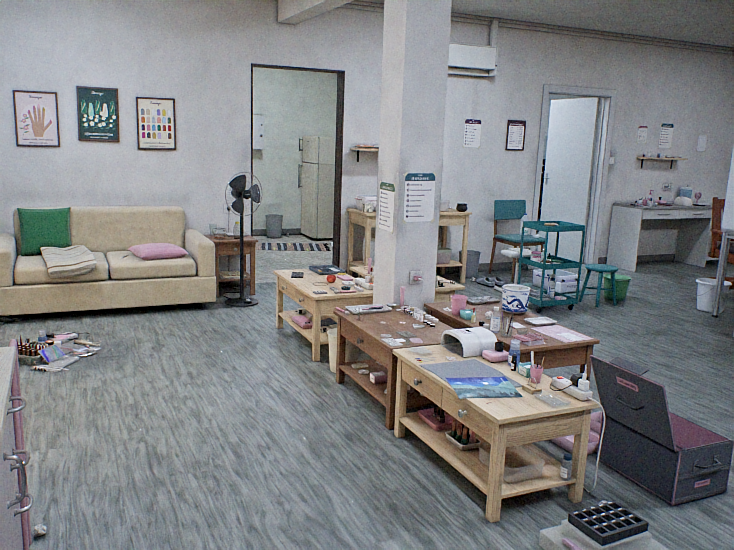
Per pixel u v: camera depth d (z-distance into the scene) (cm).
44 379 402.1
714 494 295.0
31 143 566.2
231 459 312.4
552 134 898.4
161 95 600.7
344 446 329.6
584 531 241.3
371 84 678.9
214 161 631.3
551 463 296.1
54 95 565.8
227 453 318.1
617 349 502.4
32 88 559.0
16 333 488.2
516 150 765.8
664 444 285.3
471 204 756.1
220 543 248.5
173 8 590.2
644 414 288.8
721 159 901.4
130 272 537.5
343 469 306.8
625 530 238.4
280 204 992.9
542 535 261.0
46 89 563.3
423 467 311.4
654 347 510.8
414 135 407.8
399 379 335.3
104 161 592.7
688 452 282.0
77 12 561.0
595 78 790.1
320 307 444.3
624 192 844.0
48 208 564.1
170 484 288.4
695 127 870.4
